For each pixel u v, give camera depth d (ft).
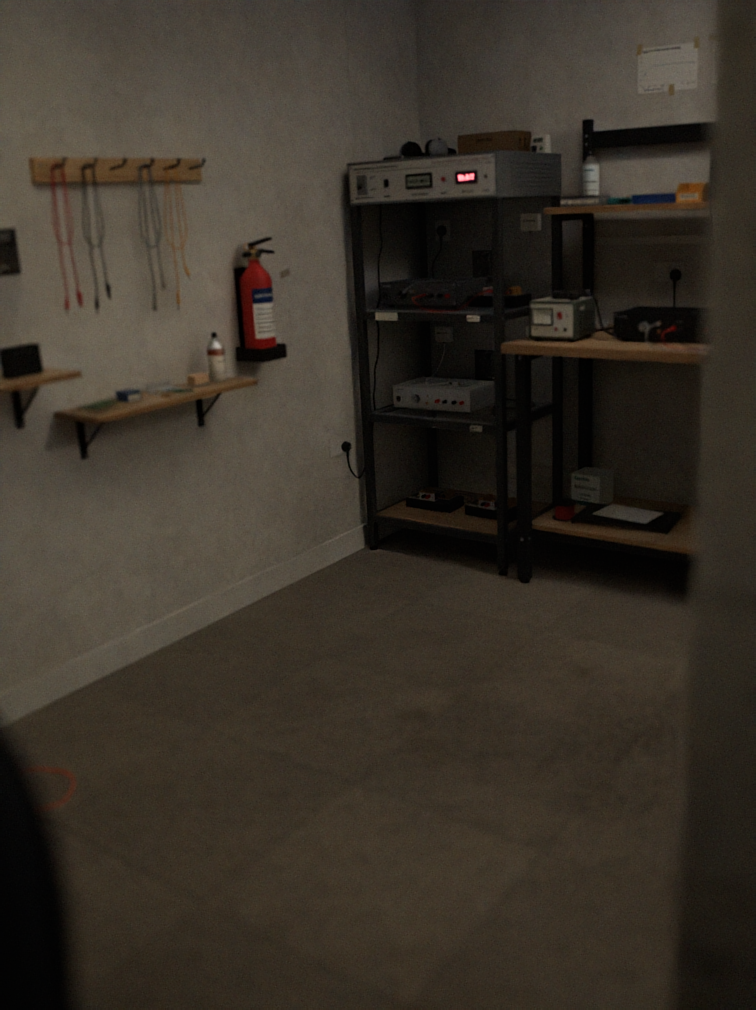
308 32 10.672
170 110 9.248
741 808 3.683
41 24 7.992
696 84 10.459
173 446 9.857
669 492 11.922
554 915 5.927
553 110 11.505
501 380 10.864
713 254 3.212
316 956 5.692
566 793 7.182
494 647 9.666
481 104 12.030
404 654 9.617
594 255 11.691
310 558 11.861
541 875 6.300
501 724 8.209
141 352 9.360
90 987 5.513
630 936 5.710
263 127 10.303
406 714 8.459
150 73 8.992
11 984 2.249
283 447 11.249
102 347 8.974
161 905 6.189
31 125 8.056
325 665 9.467
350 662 9.504
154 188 9.221
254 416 10.782
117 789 7.521
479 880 6.287
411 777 7.502
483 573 11.647
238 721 8.480
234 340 10.374
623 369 11.858
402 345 12.951
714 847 3.797
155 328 9.464
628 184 11.214
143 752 8.043
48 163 8.175
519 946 5.687
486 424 11.202
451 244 12.489
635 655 9.326
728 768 3.673
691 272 11.055
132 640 9.682
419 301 11.675
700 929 3.935
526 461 10.821
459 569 11.818
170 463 9.854
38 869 2.298
